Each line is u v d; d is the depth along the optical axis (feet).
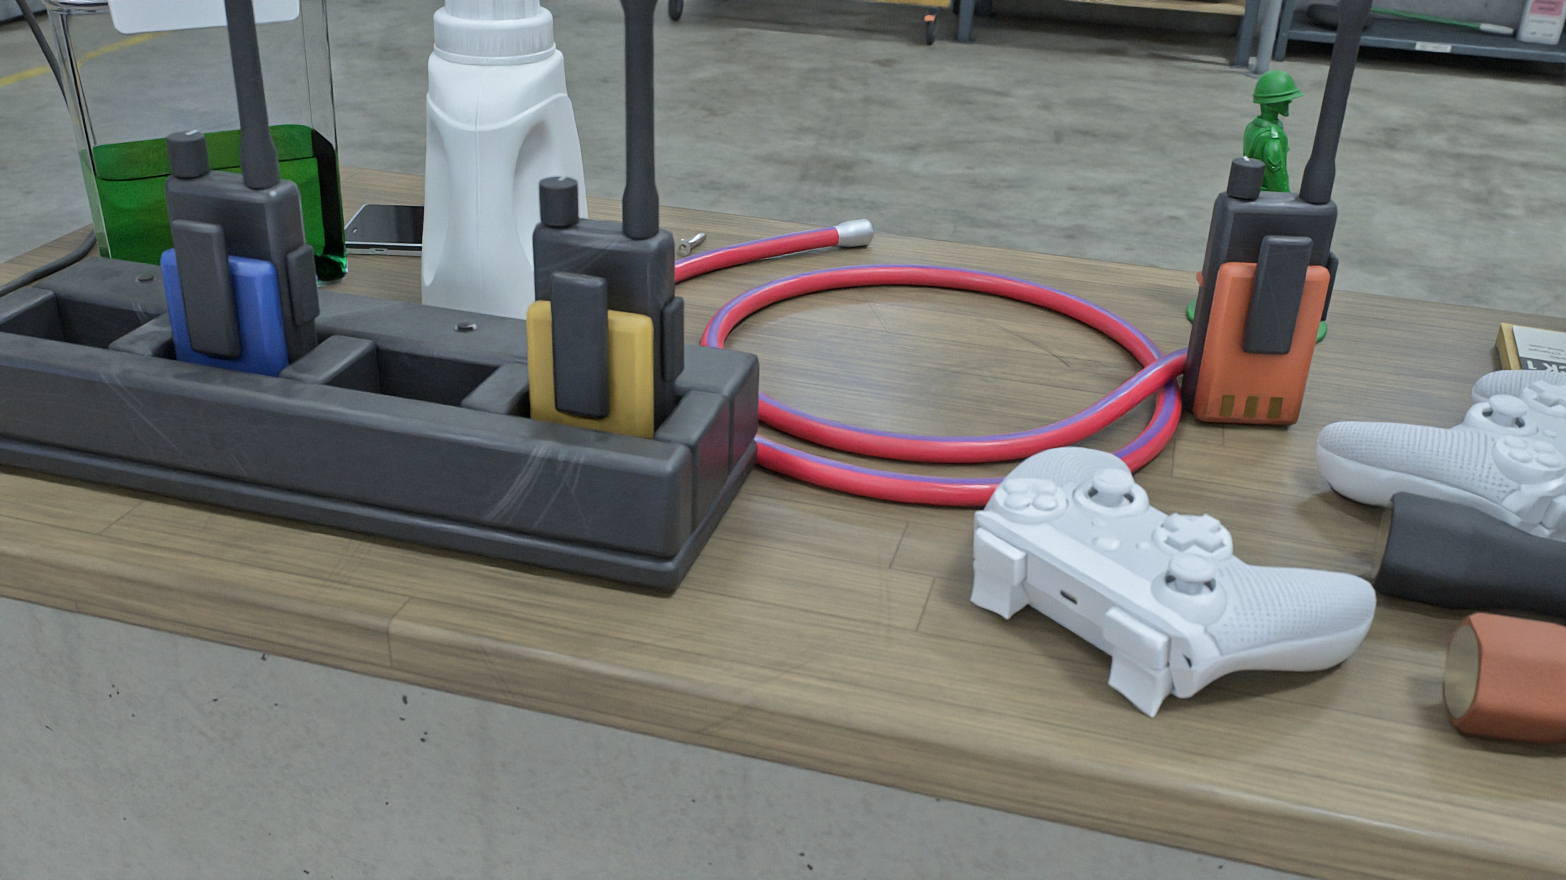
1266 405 2.428
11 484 2.157
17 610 2.109
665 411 2.004
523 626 1.877
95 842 2.297
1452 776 1.673
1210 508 2.211
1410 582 1.952
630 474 1.865
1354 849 1.615
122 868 2.307
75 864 2.337
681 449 1.893
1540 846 1.574
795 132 15.143
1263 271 2.298
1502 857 1.570
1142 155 14.804
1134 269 3.128
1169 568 1.718
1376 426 2.179
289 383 2.025
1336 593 1.761
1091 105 16.556
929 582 2.001
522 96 2.420
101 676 2.121
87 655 2.109
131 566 1.973
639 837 1.960
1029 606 1.957
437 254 2.547
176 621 1.979
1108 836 1.742
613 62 17.656
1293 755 1.697
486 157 2.381
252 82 1.959
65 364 2.063
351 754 2.046
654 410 1.992
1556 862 1.558
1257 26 20.255
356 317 2.240
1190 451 2.377
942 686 1.793
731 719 1.783
